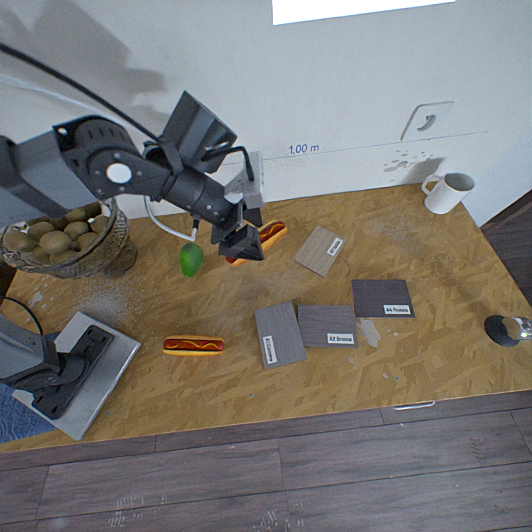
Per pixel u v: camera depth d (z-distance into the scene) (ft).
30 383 1.286
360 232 2.128
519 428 3.528
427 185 2.338
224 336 1.770
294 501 3.308
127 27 1.119
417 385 1.543
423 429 3.595
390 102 1.589
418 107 1.624
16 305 2.002
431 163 2.147
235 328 1.793
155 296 1.960
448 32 1.274
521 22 1.269
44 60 1.195
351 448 3.543
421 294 1.826
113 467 3.617
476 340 1.648
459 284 1.844
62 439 1.527
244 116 1.567
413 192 2.307
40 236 1.560
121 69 1.263
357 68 1.383
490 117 1.779
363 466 3.437
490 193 2.675
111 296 1.984
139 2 1.050
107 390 1.599
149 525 3.287
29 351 1.162
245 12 1.117
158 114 1.495
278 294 1.900
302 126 1.677
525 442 3.450
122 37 1.149
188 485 3.461
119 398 1.618
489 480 3.283
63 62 1.210
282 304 1.803
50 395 1.570
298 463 3.500
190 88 1.382
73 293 2.022
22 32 1.096
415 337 1.682
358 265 1.976
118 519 3.336
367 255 2.014
